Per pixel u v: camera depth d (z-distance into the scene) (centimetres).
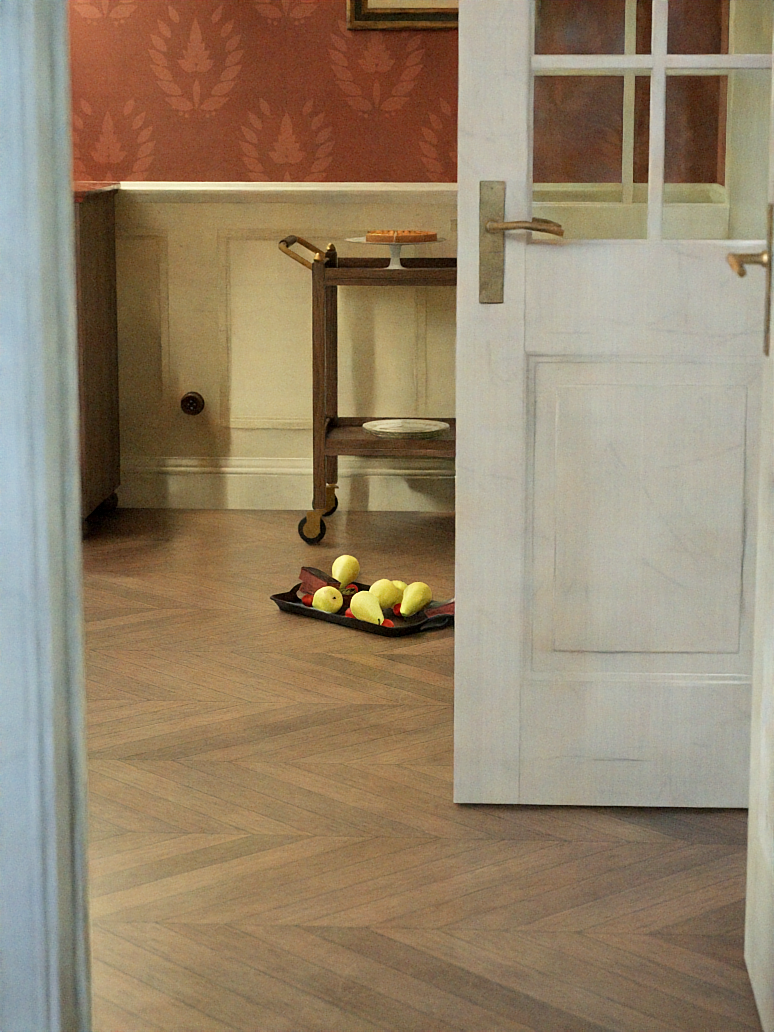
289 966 325.0
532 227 372.1
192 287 672.3
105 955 329.1
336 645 513.6
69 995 233.7
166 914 345.5
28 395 216.3
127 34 660.0
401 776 415.2
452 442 621.3
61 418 225.5
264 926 340.5
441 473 675.8
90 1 658.9
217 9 657.0
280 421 677.2
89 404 631.4
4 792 223.6
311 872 364.1
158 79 661.8
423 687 477.4
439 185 661.0
